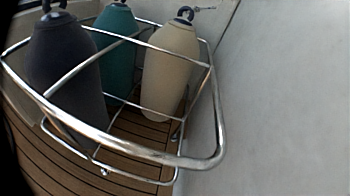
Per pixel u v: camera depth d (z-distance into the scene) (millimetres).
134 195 277
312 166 63
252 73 220
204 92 511
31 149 159
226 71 352
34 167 130
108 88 398
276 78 154
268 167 111
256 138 153
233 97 264
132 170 344
